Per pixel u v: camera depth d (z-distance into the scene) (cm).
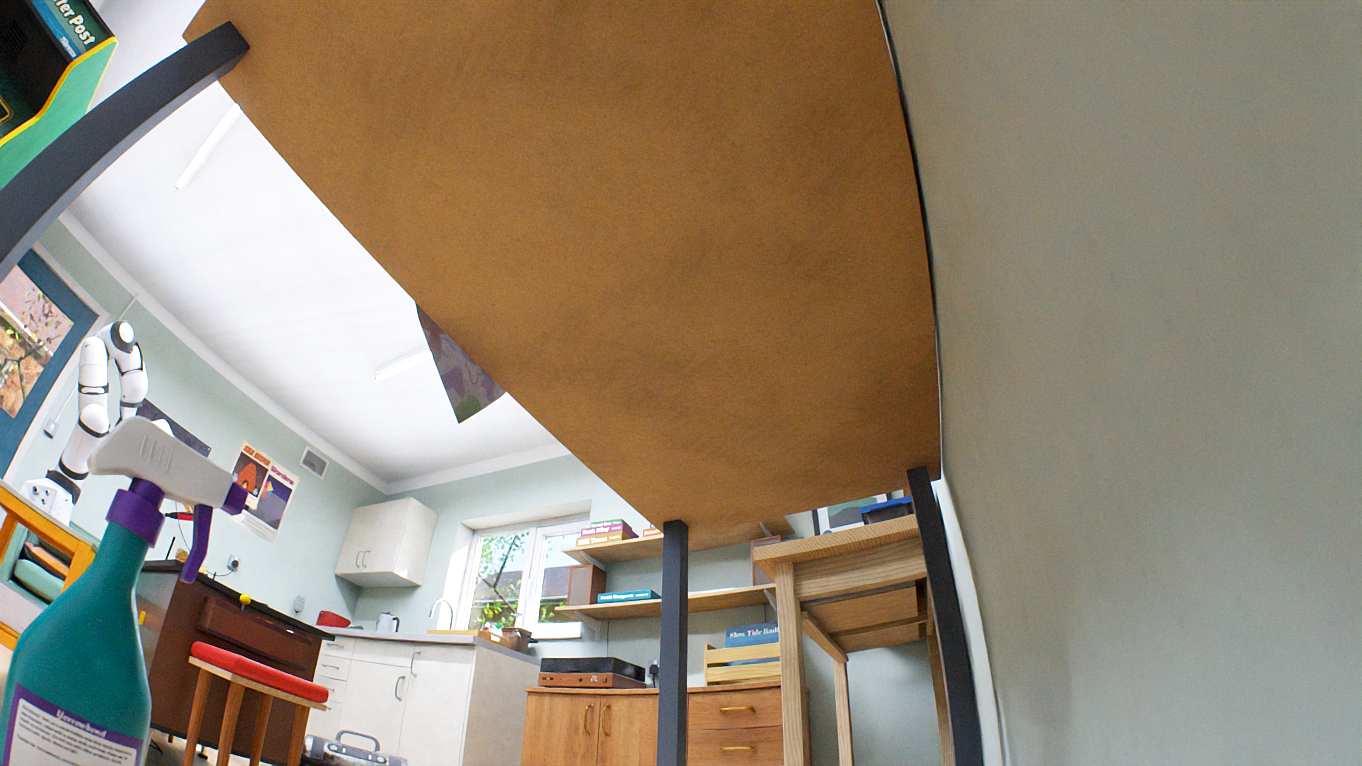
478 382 71.6
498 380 74.0
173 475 20.6
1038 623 37.6
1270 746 6.4
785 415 78.6
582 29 38.3
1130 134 12.4
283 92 39.9
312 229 228.4
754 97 42.7
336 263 246.1
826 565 120.3
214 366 305.7
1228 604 10.5
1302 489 7.0
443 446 380.0
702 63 40.5
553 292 61.2
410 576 345.9
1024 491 38.5
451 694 220.4
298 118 42.3
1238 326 9.5
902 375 70.8
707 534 261.1
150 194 198.5
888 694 194.1
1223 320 10.2
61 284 192.9
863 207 50.9
